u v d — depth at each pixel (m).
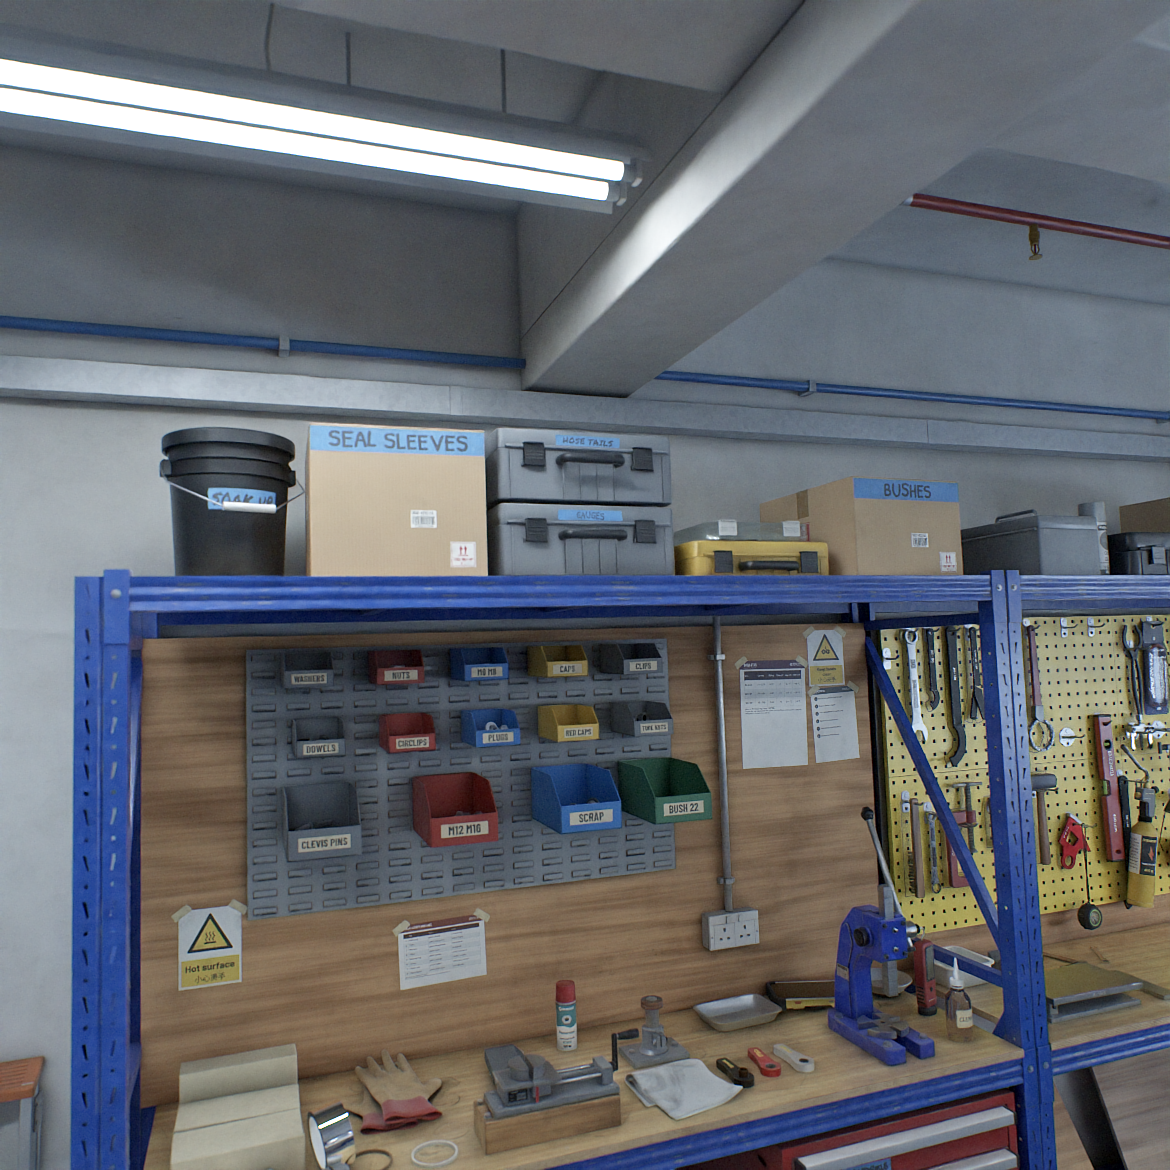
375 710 2.213
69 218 2.156
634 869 2.403
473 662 2.292
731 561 2.066
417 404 2.328
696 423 2.598
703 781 2.271
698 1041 2.238
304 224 2.341
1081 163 1.679
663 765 2.445
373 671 2.119
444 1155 1.761
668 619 2.602
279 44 1.809
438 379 2.429
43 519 2.088
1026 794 2.206
